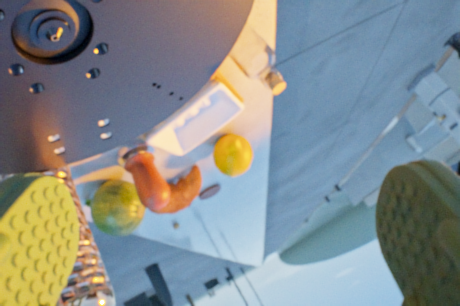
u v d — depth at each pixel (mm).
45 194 63
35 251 58
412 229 58
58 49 172
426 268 52
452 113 2715
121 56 202
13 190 57
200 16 208
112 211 422
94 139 263
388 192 70
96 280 232
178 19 201
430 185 53
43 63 174
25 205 57
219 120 404
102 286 234
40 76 179
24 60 163
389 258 68
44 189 64
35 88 189
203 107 397
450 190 51
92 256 247
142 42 202
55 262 66
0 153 211
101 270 247
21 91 179
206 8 204
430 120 6617
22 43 159
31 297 55
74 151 261
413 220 58
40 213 61
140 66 220
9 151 215
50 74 182
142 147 423
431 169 57
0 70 158
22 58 161
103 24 173
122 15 175
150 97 256
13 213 53
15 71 169
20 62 162
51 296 63
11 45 150
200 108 395
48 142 233
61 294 210
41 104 197
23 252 55
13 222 52
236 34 243
